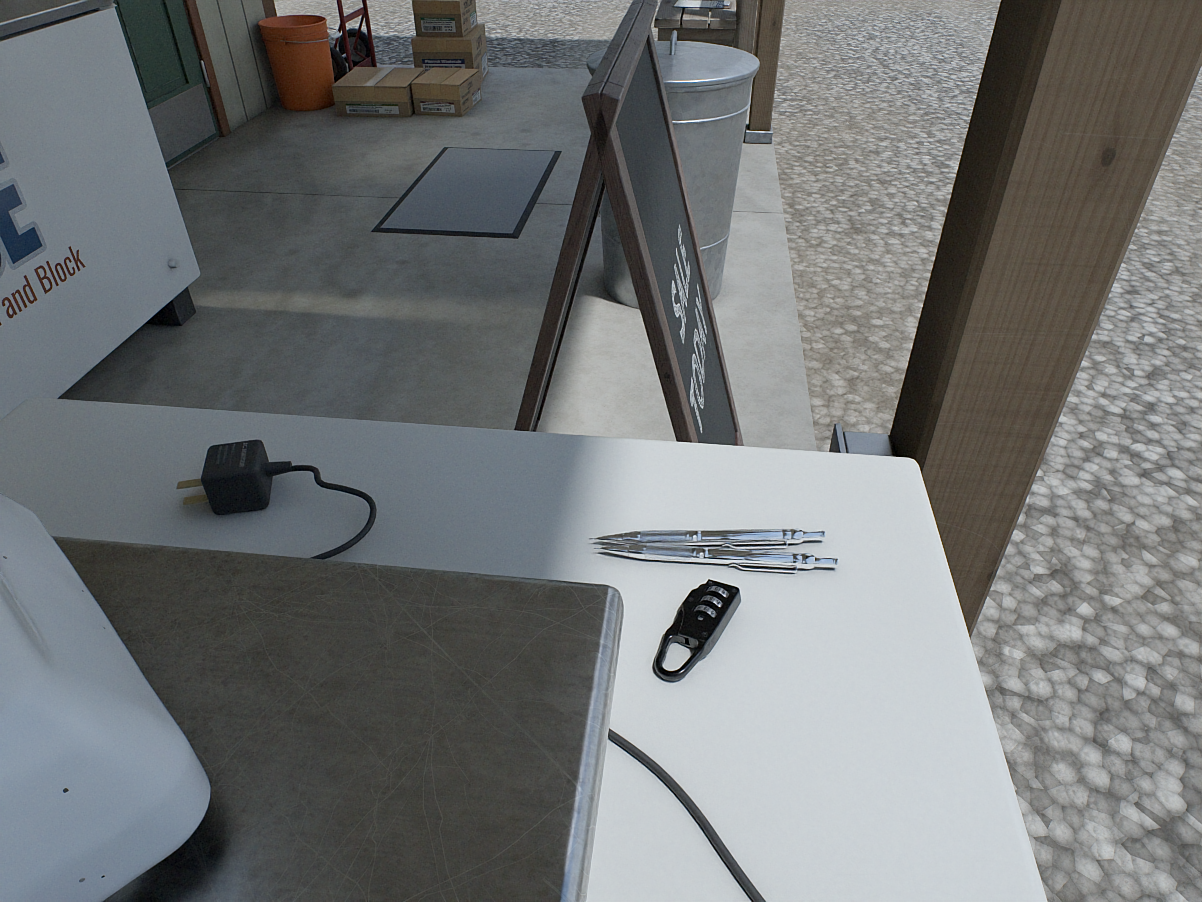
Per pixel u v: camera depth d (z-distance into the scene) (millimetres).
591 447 569
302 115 3856
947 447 608
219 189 3080
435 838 264
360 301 2349
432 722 298
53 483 542
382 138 3565
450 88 3751
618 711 400
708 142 1998
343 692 309
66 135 1750
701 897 331
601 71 804
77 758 217
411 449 569
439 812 271
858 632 438
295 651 324
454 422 1871
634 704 403
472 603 344
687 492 530
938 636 435
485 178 3134
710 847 347
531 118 3788
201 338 2187
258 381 2016
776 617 447
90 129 1817
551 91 4165
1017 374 566
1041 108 465
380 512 517
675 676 409
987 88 521
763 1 3157
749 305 2312
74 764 217
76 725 218
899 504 520
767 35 3226
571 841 264
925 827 353
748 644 432
